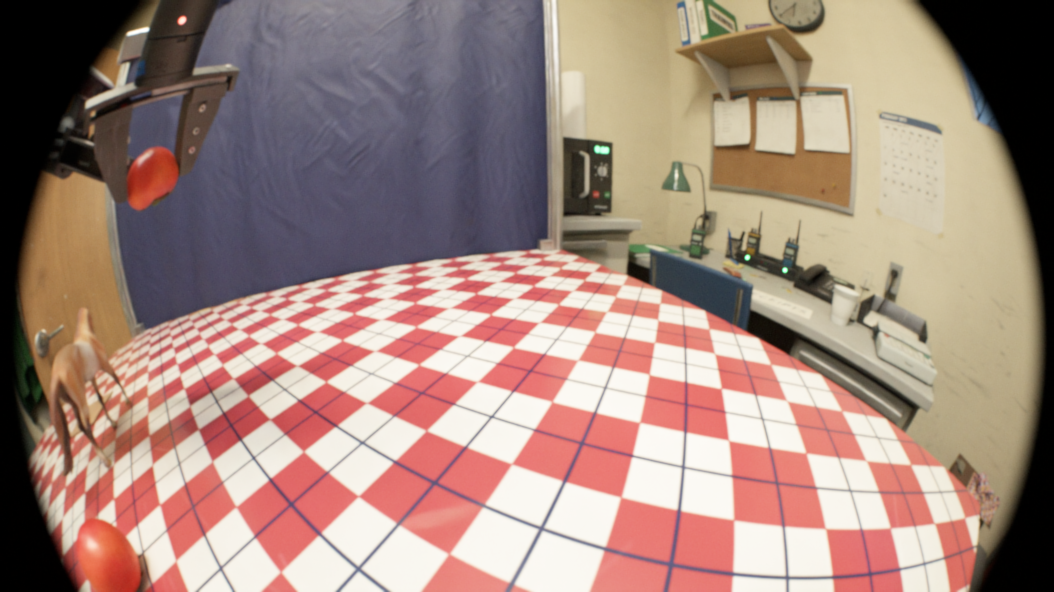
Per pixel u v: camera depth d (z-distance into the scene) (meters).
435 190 0.641
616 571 0.111
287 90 0.397
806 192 0.858
